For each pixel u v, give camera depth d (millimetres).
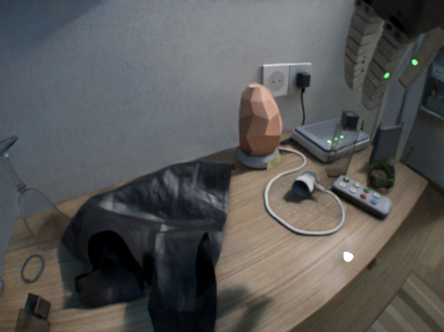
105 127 351
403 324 569
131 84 338
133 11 270
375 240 263
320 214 322
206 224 315
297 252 267
